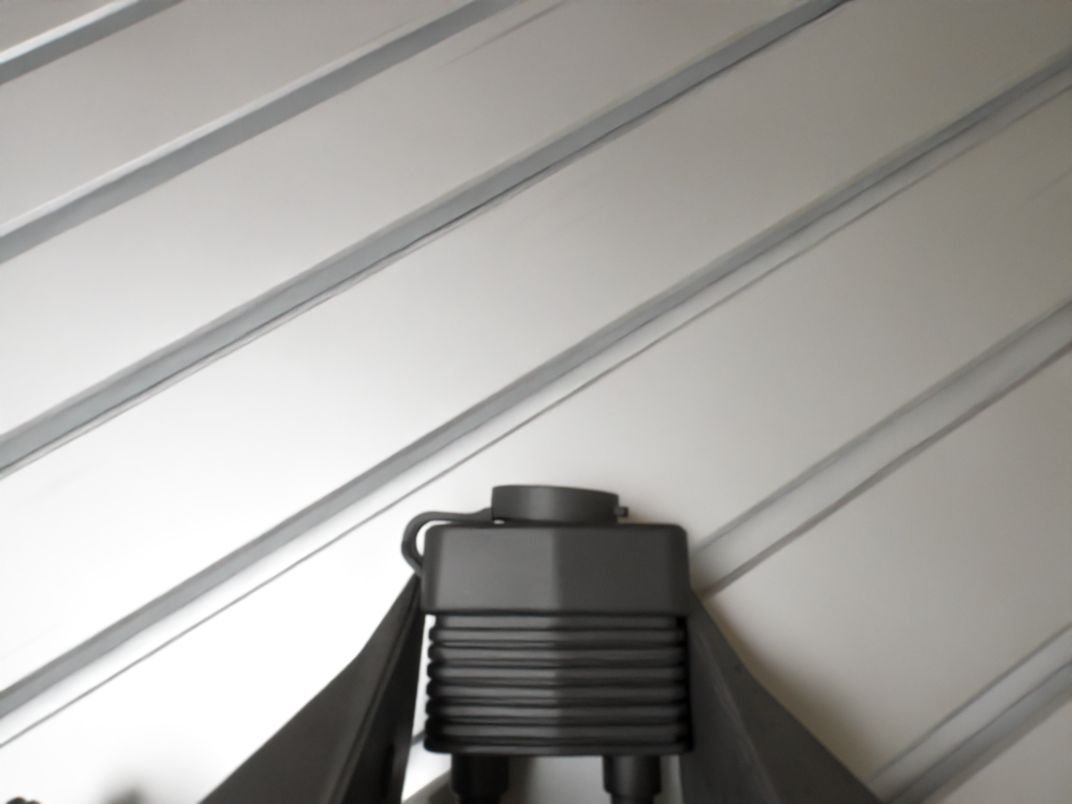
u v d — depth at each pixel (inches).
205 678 6.16
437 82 8.14
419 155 7.83
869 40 8.18
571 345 7.07
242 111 8.10
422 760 6.35
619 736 4.98
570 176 7.70
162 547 6.53
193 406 6.95
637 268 7.33
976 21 8.23
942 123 7.82
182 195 7.73
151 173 8.06
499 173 7.83
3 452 7.06
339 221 7.58
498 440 6.79
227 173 7.81
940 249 7.31
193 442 6.84
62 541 6.56
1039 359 7.42
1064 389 6.81
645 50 8.21
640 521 6.50
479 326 7.16
